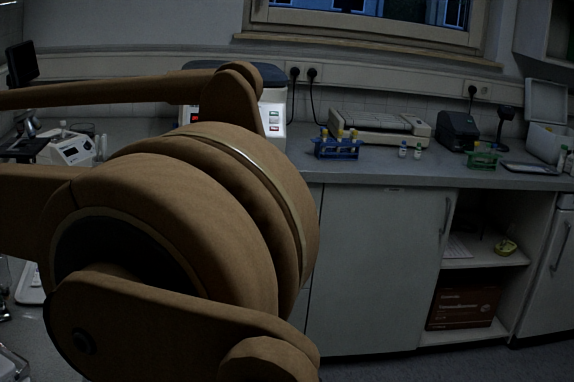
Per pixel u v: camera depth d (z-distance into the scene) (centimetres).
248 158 20.4
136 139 181.4
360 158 183.3
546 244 202.2
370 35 223.9
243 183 18.7
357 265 186.4
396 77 215.2
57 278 18.6
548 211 196.7
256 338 12.4
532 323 216.4
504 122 238.7
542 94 222.3
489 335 218.9
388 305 196.8
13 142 118.9
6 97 30.2
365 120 197.7
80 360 16.3
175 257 16.2
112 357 15.5
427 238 186.9
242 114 24.0
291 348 12.2
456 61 222.6
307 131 208.9
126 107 206.8
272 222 18.9
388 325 201.2
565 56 228.6
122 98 27.0
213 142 20.6
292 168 22.4
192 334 13.7
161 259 16.2
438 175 175.3
